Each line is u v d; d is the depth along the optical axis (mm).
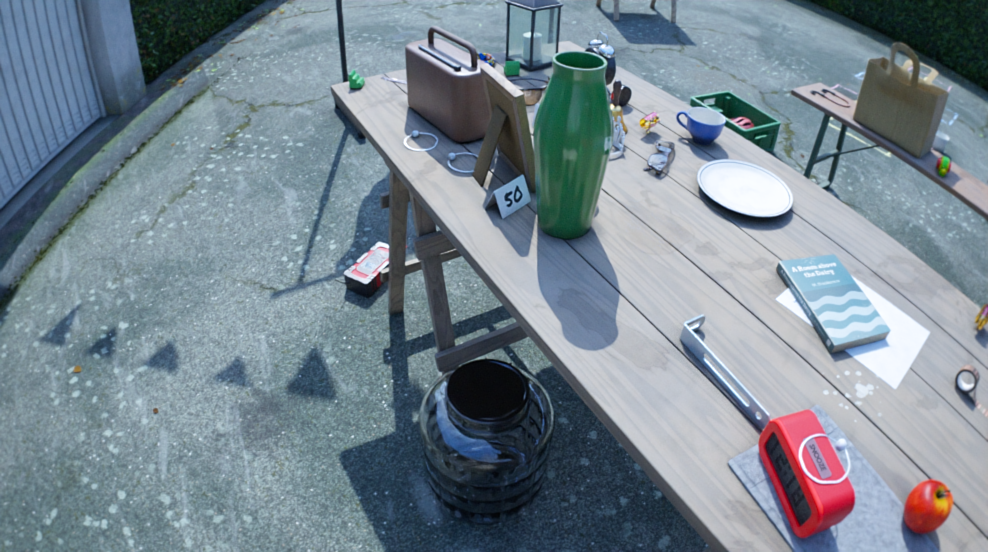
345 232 2183
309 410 1526
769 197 1055
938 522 441
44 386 1470
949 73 4474
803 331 776
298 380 1610
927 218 2314
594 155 847
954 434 585
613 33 4188
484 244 941
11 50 2179
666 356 749
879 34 5245
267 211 2288
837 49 4456
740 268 894
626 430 656
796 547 500
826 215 1020
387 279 1725
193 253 2062
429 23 4293
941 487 467
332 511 1276
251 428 1459
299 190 2413
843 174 2616
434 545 1217
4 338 1609
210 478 1313
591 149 838
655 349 760
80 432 1358
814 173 2609
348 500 1305
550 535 1240
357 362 1677
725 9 5124
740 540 522
